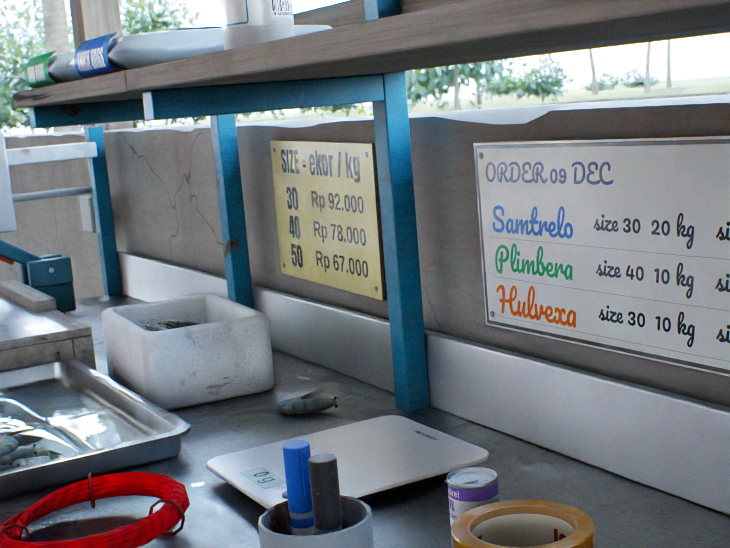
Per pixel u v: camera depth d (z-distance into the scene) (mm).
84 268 2683
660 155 949
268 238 1713
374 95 1216
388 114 1227
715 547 852
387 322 1358
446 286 1291
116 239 2416
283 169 1605
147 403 1300
